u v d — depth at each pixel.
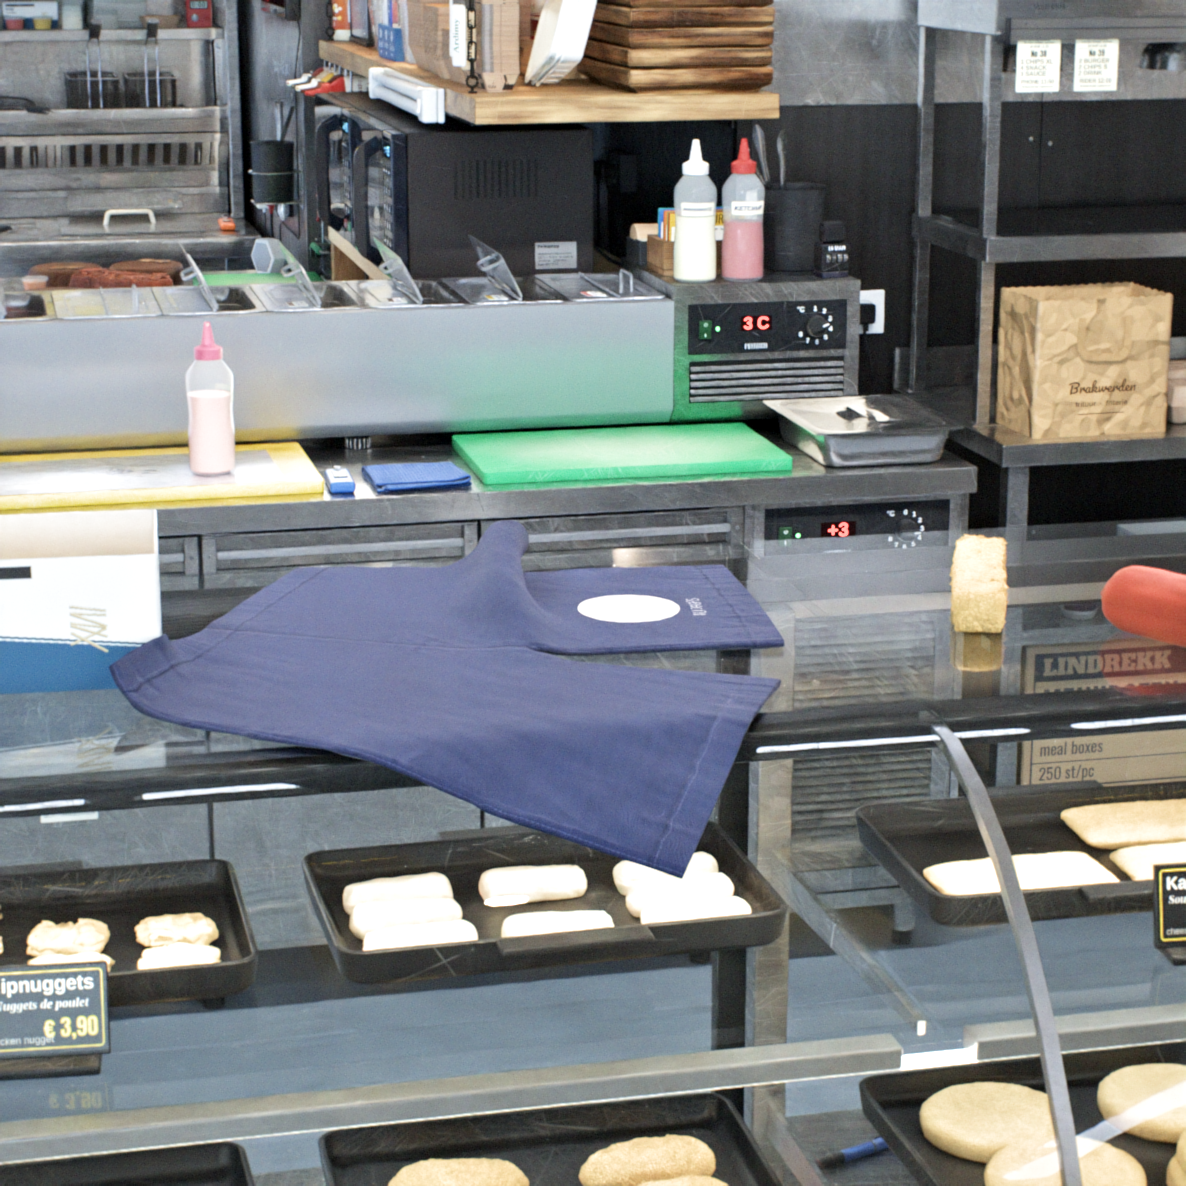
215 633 1.524
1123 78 5.125
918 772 4.579
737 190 5.001
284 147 6.630
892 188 5.072
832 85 4.994
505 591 1.534
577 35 4.587
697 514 4.388
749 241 4.610
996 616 1.535
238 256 7.497
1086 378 4.663
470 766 1.320
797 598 1.618
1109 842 1.679
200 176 8.022
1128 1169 1.578
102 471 4.298
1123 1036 1.458
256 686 1.420
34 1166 1.613
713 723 1.362
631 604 1.587
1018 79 4.608
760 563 1.737
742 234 4.606
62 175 7.927
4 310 4.386
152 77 7.833
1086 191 5.166
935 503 4.452
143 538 1.525
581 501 4.285
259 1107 1.358
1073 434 4.682
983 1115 1.685
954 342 5.180
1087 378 4.663
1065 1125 1.266
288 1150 3.953
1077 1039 1.452
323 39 6.532
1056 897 1.572
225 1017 4.424
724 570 1.667
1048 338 4.623
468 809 4.393
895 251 5.105
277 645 1.500
